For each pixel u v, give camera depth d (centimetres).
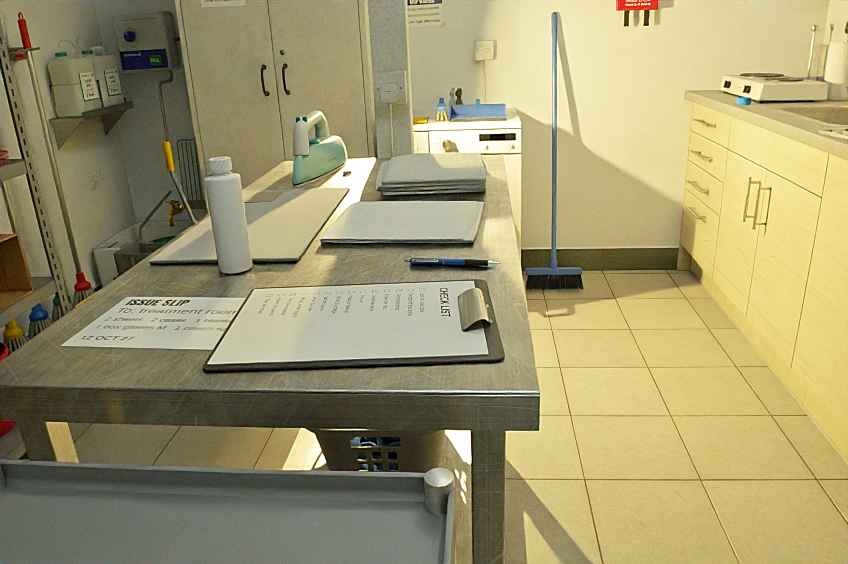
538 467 191.0
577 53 301.6
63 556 50.1
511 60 305.3
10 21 252.6
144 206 347.3
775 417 208.5
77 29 297.1
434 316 77.1
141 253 249.4
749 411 212.5
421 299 82.1
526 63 305.2
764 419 207.8
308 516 53.8
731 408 214.7
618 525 167.1
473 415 62.8
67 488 58.0
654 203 324.5
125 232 330.7
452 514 50.2
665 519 168.2
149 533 52.4
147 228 336.5
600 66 302.9
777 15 288.0
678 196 322.2
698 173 298.4
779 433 200.3
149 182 342.1
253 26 265.6
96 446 209.0
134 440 211.6
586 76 305.1
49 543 51.5
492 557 70.8
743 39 293.1
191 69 274.0
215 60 271.8
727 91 283.2
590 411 217.4
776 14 287.9
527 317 76.9
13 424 202.3
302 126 147.8
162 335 76.1
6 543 51.5
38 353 73.0
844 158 167.0
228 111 279.4
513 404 62.0
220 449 205.6
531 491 181.3
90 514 54.7
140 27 301.5
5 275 201.8
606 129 313.3
